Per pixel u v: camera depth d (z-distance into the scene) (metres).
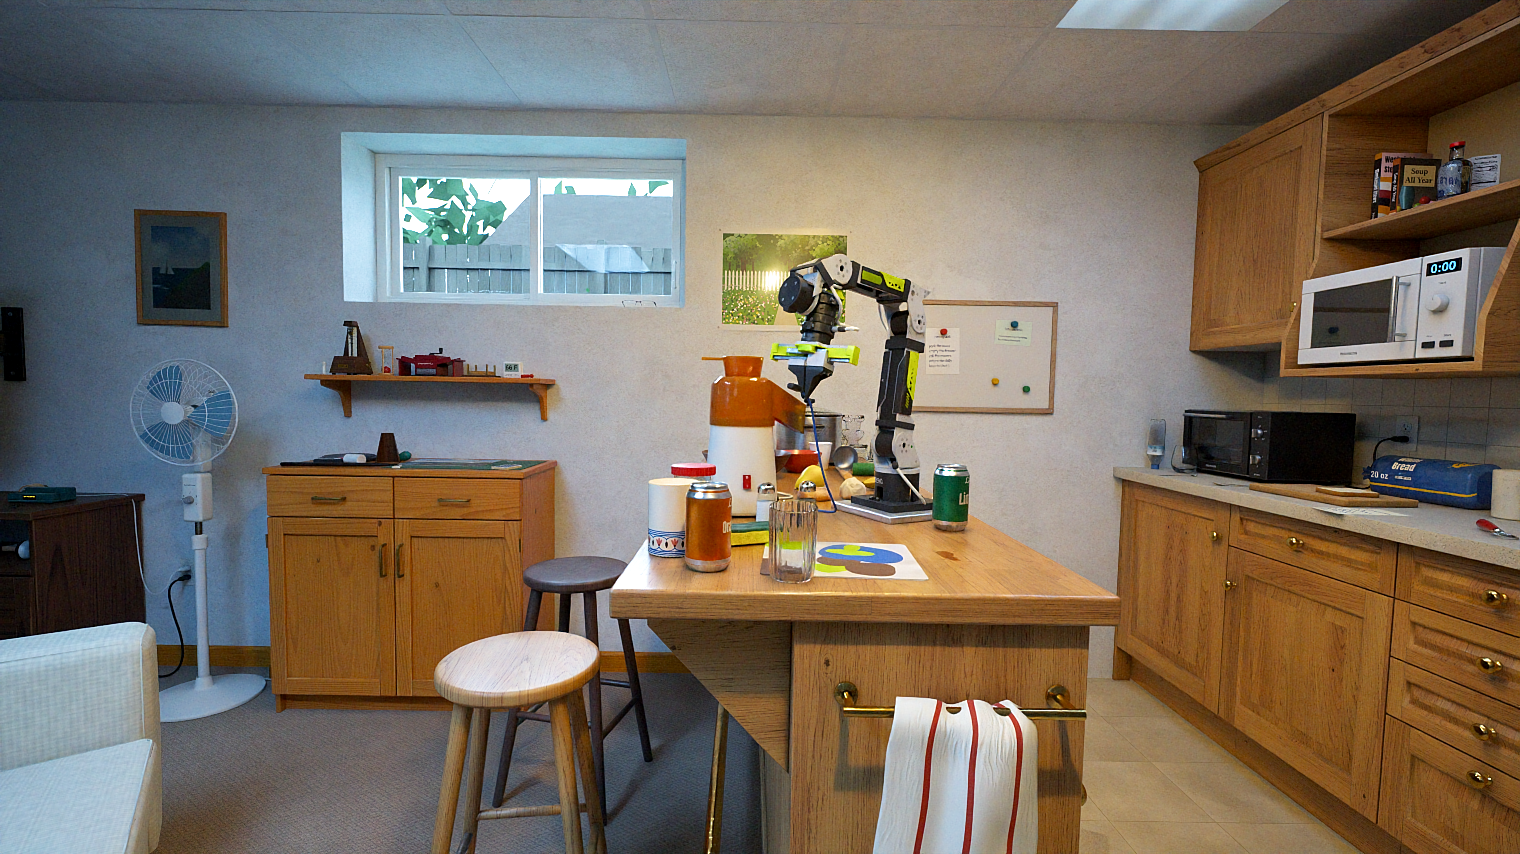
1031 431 2.730
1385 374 1.821
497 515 2.315
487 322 2.692
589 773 1.433
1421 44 1.762
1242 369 2.720
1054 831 0.874
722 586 0.853
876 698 0.862
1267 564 1.969
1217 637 2.173
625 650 2.039
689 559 0.919
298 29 2.073
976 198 2.673
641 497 2.738
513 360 2.701
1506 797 1.343
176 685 2.536
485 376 2.545
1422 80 1.839
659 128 2.650
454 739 1.181
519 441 2.721
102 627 1.453
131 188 2.652
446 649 2.355
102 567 2.558
